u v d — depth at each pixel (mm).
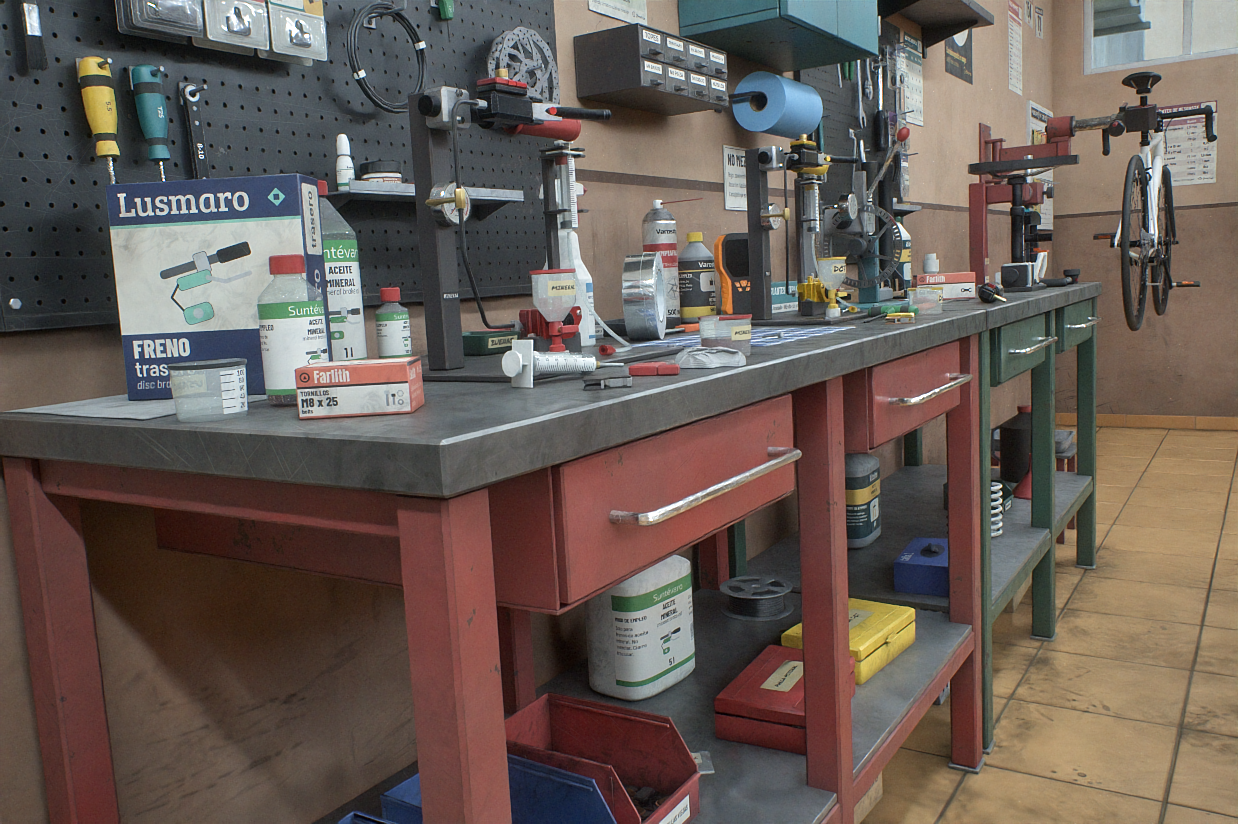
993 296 2144
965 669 1975
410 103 1106
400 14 1422
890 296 2639
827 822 1327
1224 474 4428
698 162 2277
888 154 2786
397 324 1321
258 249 1028
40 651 1033
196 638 1241
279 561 1003
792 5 2071
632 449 893
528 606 836
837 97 2919
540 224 1765
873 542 2569
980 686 2001
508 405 850
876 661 1749
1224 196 5326
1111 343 5712
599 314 1960
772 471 1142
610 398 859
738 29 2144
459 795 729
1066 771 1980
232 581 1282
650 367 1024
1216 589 2974
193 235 1030
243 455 795
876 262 2237
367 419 810
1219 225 5356
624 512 859
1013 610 2864
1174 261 5490
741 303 1981
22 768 1072
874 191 2790
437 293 1123
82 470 962
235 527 1034
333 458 739
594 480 844
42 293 1058
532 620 1804
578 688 1760
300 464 759
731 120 2408
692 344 1417
